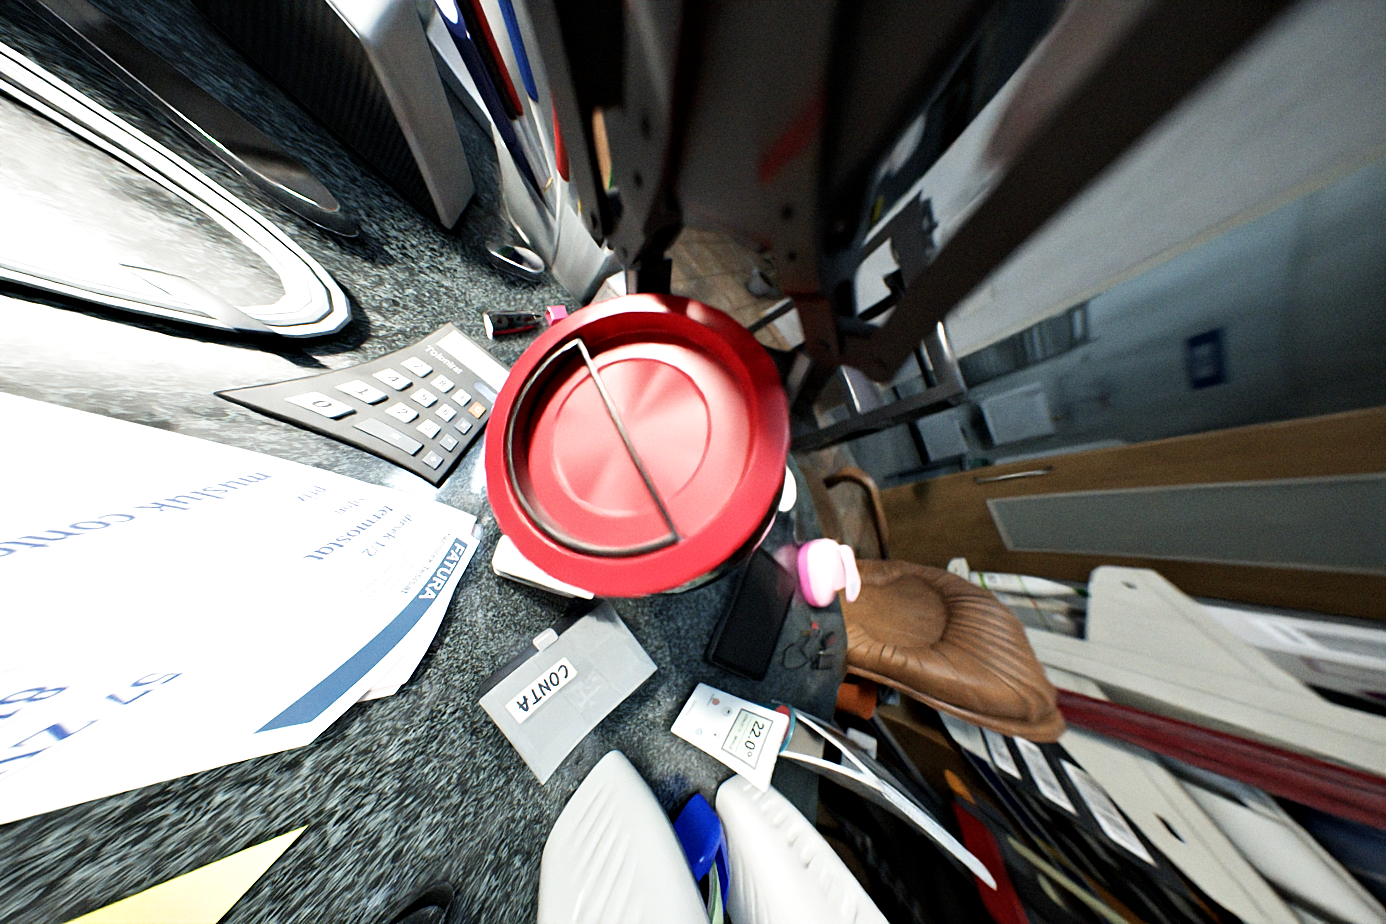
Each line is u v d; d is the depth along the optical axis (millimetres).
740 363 108
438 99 290
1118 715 767
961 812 872
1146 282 3187
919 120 1644
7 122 224
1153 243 1287
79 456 193
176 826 193
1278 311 3183
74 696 182
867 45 52
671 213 90
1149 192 1251
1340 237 3025
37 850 184
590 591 100
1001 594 1288
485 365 287
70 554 187
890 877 1052
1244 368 3349
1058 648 992
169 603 190
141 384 208
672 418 122
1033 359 3499
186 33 267
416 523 236
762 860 309
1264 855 803
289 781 202
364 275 265
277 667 197
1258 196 1234
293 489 209
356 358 245
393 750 218
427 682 228
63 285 206
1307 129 1191
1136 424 3657
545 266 375
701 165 71
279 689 197
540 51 85
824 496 1212
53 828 185
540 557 103
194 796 194
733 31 60
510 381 115
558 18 79
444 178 296
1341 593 1680
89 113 230
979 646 720
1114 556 1823
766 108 54
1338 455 1441
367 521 220
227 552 197
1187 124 1206
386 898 218
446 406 260
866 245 955
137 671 186
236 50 276
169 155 236
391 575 221
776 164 58
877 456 3086
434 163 285
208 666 191
